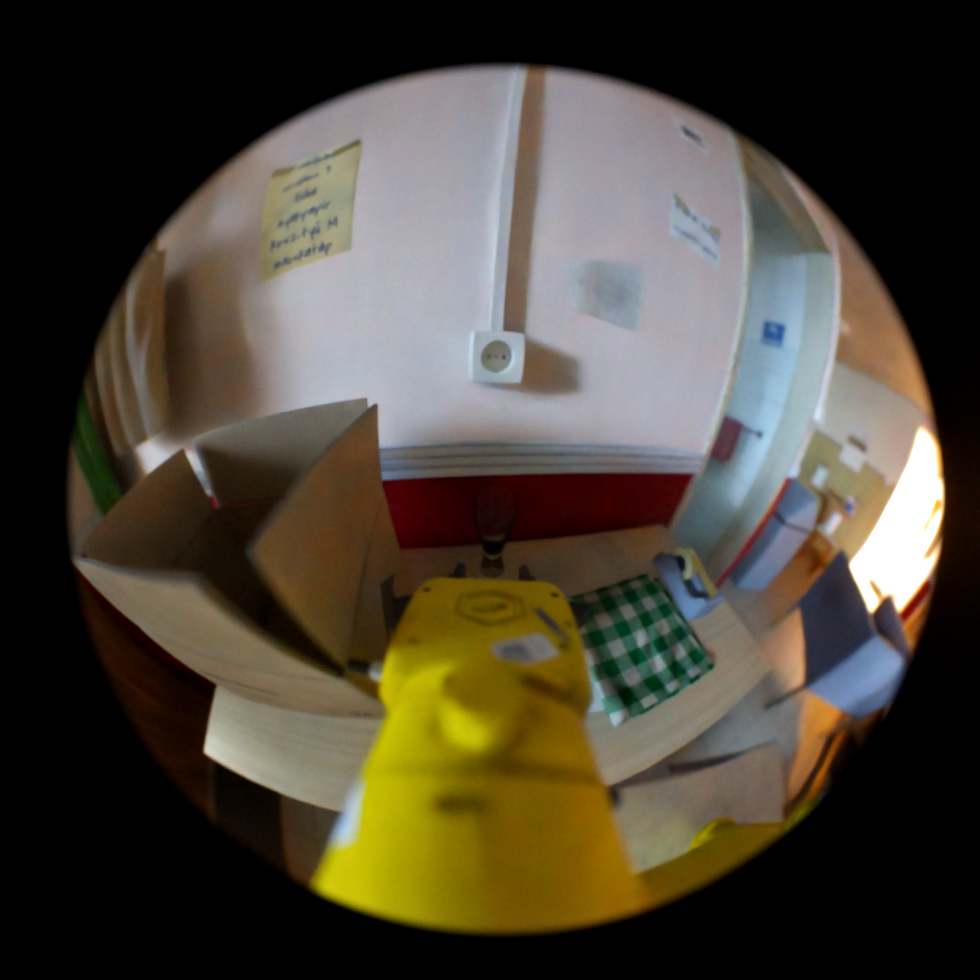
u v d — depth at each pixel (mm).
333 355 241
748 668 215
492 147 96
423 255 194
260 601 247
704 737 518
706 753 451
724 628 288
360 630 131
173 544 106
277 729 132
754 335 650
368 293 208
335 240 148
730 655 244
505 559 425
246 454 176
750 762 143
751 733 430
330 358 242
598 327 282
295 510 73
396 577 258
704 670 233
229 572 194
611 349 304
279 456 192
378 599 181
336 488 115
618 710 205
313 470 88
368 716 167
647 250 207
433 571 390
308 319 202
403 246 181
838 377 799
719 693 199
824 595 514
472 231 184
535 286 241
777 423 668
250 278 129
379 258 183
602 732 192
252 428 167
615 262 222
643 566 420
